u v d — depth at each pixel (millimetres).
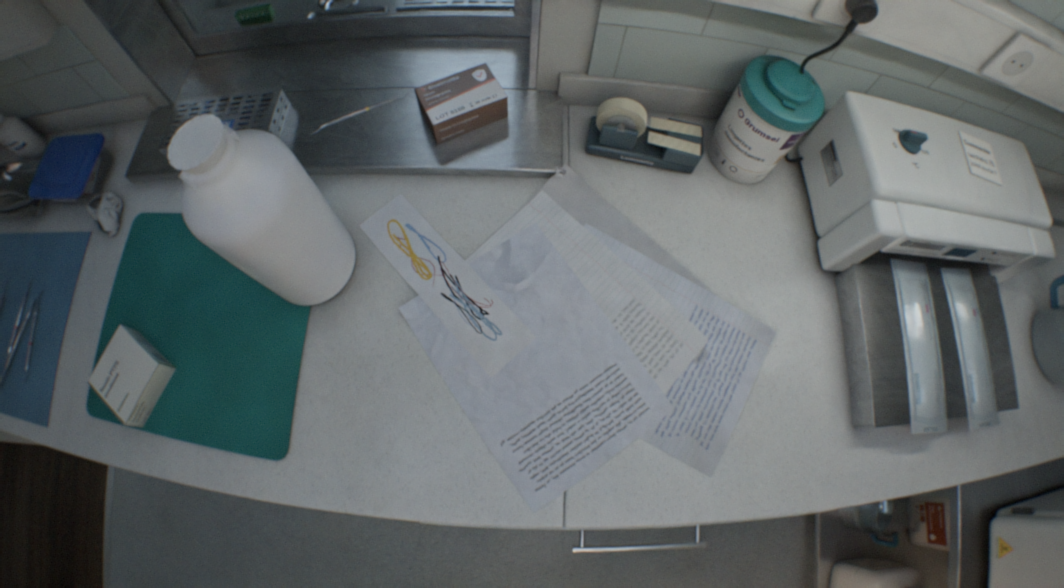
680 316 592
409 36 707
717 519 514
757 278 615
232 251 392
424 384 555
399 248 608
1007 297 627
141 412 499
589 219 631
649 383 563
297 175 410
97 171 629
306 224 441
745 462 537
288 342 561
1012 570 525
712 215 642
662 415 552
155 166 619
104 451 497
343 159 627
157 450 506
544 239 618
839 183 561
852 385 562
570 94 669
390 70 682
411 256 605
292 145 634
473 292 592
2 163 619
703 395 562
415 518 505
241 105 614
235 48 694
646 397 558
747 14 503
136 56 546
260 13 714
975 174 500
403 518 504
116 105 625
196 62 691
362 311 581
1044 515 530
